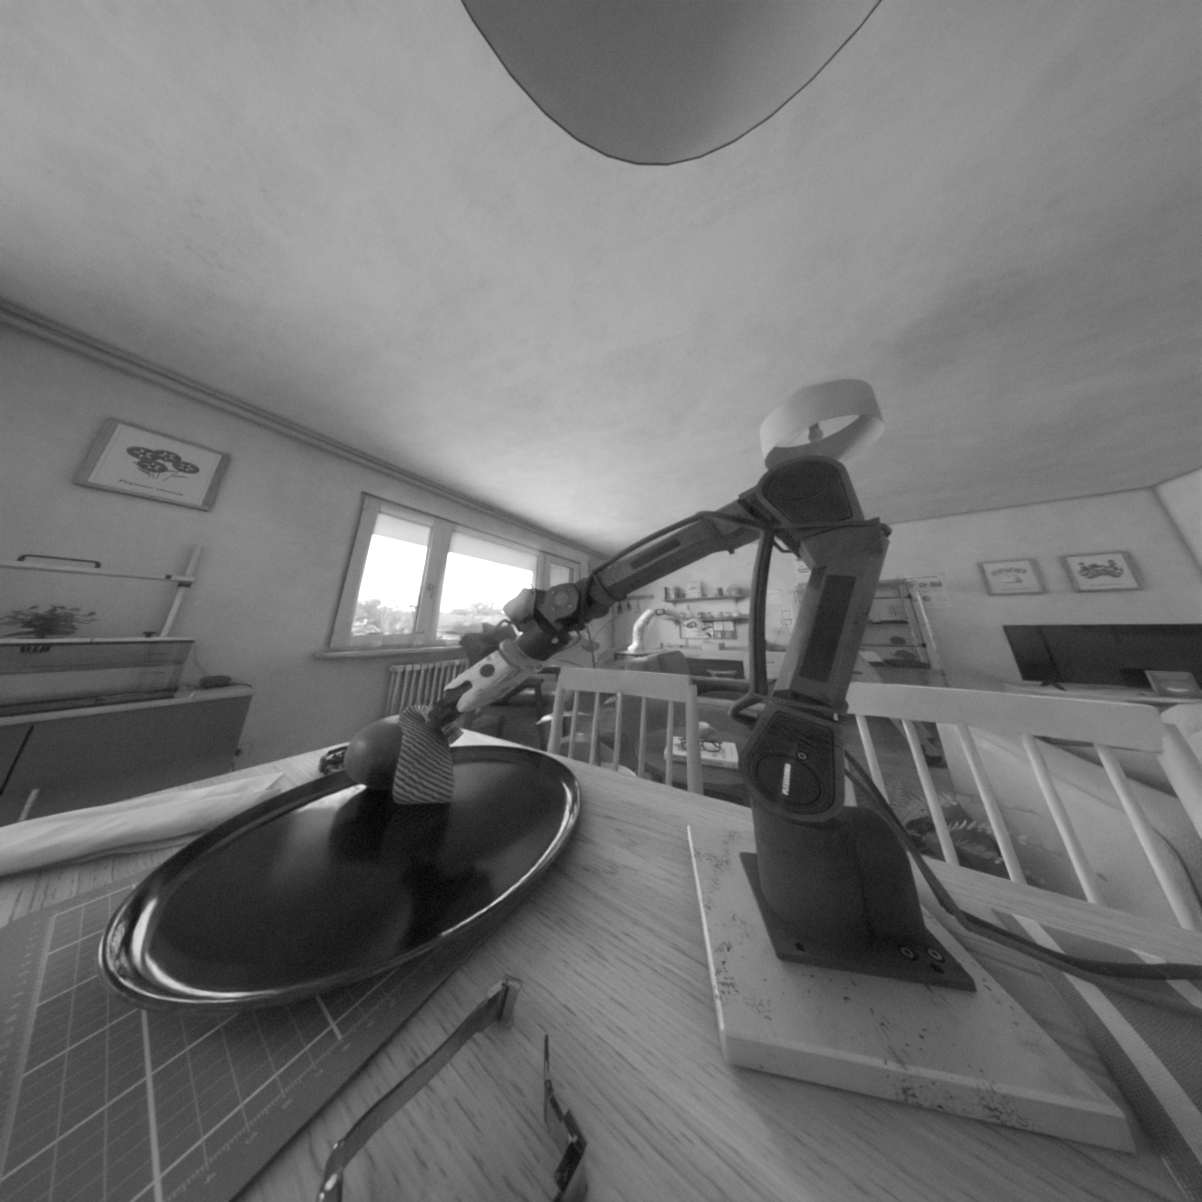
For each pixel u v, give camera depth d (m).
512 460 1.853
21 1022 0.151
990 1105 0.121
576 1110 0.124
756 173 0.692
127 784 0.914
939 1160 0.112
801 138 0.643
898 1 0.503
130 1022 0.151
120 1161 0.111
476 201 0.735
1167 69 0.565
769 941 0.179
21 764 0.794
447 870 0.244
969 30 0.528
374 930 0.194
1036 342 1.103
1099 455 1.825
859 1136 0.117
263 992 0.160
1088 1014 0.152
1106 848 0.541
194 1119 0.121
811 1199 0.104
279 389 1.303
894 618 2.805
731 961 0.168
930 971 0.160
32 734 0.811
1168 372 1.235
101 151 0.657
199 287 0.916
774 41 0.219
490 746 0.485
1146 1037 0.144
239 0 0.500
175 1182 0.107
